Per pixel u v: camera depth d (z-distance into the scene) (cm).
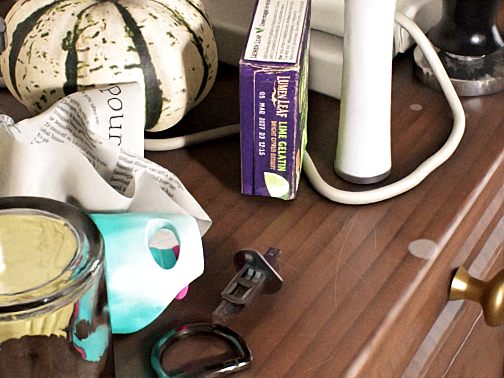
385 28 55.2
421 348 67.7
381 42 55.5
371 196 57.8
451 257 57.7
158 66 58.4
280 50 55.0
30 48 58.7
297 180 57.9
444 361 70.7
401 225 56.7
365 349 49.7
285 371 48.5
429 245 55.4
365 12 54.6
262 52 54.8
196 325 50.2
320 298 52.3
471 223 59.4
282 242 55.6
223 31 67.3
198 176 60.1
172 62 58.6
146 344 49.9
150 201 53.3
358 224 56.7
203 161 61.2
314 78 65.3
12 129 54.8
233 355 49.3
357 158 58.7
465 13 65.1
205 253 54.9
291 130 55.5
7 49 60.2
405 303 52.5
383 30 55.2
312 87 65.7
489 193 61.2
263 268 51.4
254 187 57.4
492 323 66.2
